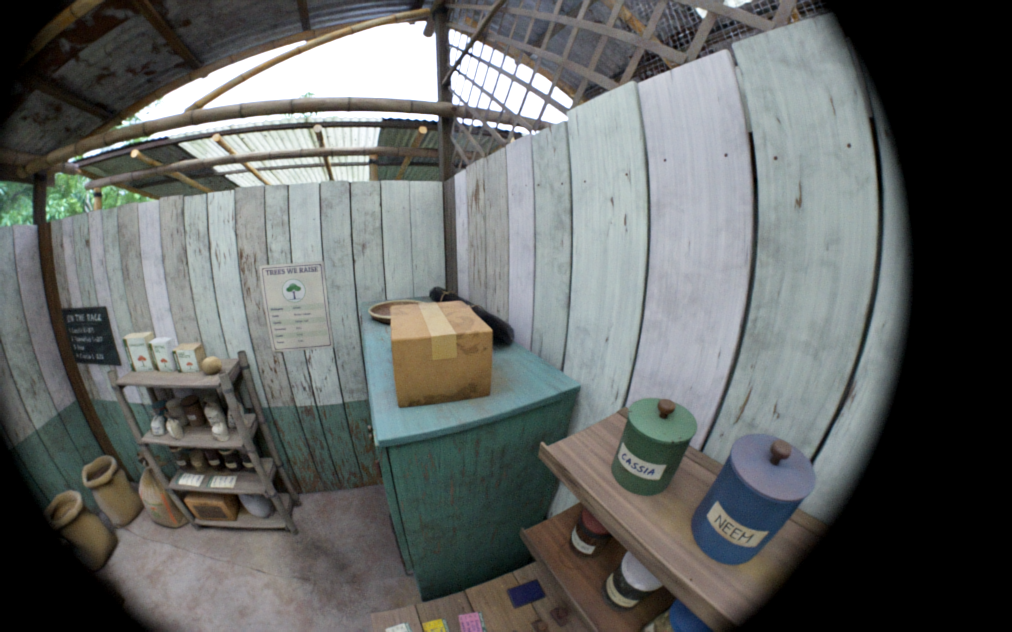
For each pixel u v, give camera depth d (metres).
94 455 0.783
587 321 0.576
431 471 0.469
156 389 1.076
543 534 0.406
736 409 0.240
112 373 0.738
